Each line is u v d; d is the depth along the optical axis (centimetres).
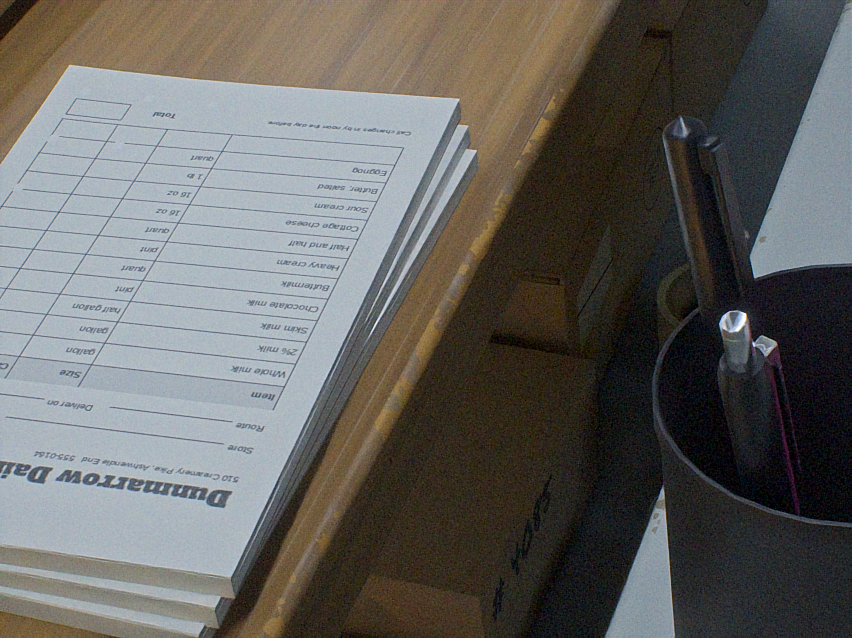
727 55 181.6
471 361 63.5
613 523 142.6
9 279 60.8
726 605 42.2
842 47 69.8
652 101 158.5
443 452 133.8
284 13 75.5
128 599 51.3
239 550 50.9
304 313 58.0
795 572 40.2
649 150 159.8
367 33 73.7
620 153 150.5
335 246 60.4
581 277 143.8
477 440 134.3
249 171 63.9
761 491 40.0
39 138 66.5
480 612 124.2
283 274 59.6
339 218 61.4
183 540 51.3
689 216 41.8
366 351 59.0
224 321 58.1
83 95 68.2
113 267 60.7
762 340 38.2
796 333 45.9
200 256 60.7
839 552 39.4
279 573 53.0
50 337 58.4
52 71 74.0
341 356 56.8
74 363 57.3
